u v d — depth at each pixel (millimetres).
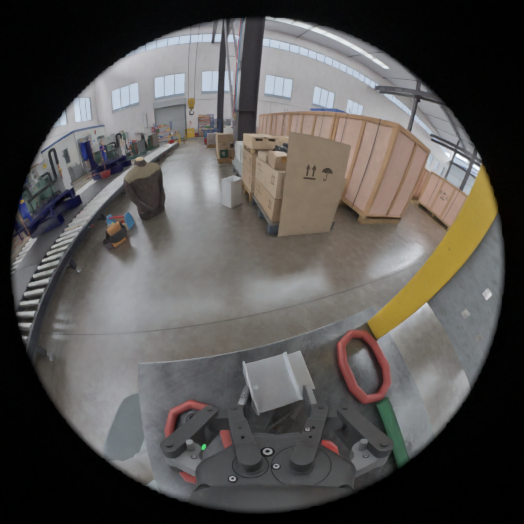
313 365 212
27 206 650
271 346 231
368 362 209
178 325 933
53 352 535
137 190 1439
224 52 4142
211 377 192
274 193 1374
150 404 149
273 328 980
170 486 67
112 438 246
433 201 3169
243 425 77
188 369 195
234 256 1389
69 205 1490
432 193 3123
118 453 210
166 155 5011
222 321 987
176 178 2814
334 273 1335
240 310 1051
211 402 168
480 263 74
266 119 4155
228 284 1187
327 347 231
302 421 155
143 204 1537
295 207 1454
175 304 1032
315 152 1142
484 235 64
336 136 1973
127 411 352
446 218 2857
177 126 10303
